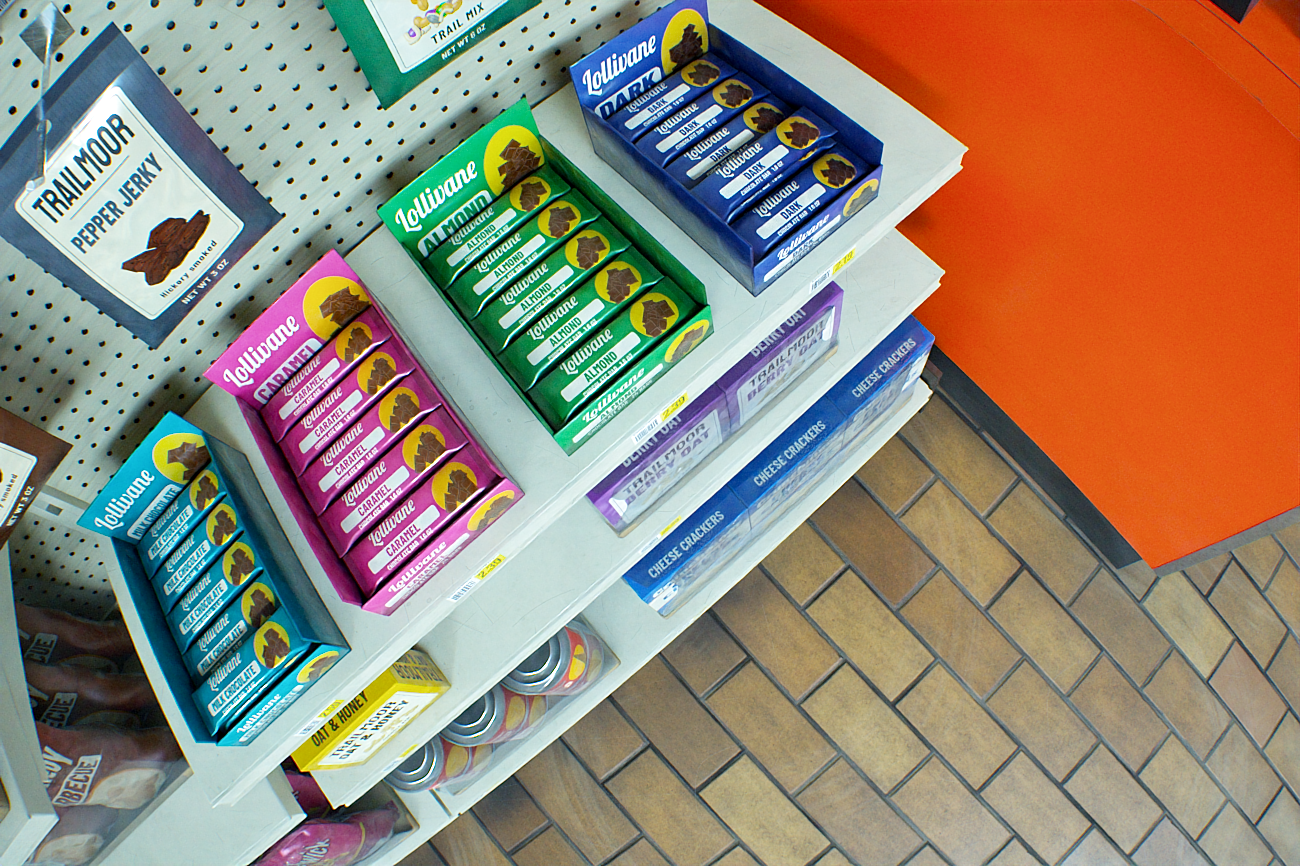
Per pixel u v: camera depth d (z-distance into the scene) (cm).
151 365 56.0
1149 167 55.1
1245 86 38.8
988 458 116.1
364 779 67.3
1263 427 60.8
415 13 35.7
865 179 57.5
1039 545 110.4
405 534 50.7
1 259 35.9
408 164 65.0
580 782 104.4
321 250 64.3
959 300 98.5
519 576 73.8
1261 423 60.8
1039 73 58.7
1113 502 96.6
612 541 74.3
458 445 53.4
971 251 88.3
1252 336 55.7
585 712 96.7
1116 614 105.0
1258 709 95.1
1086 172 62.5
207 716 46.0
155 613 49.8
